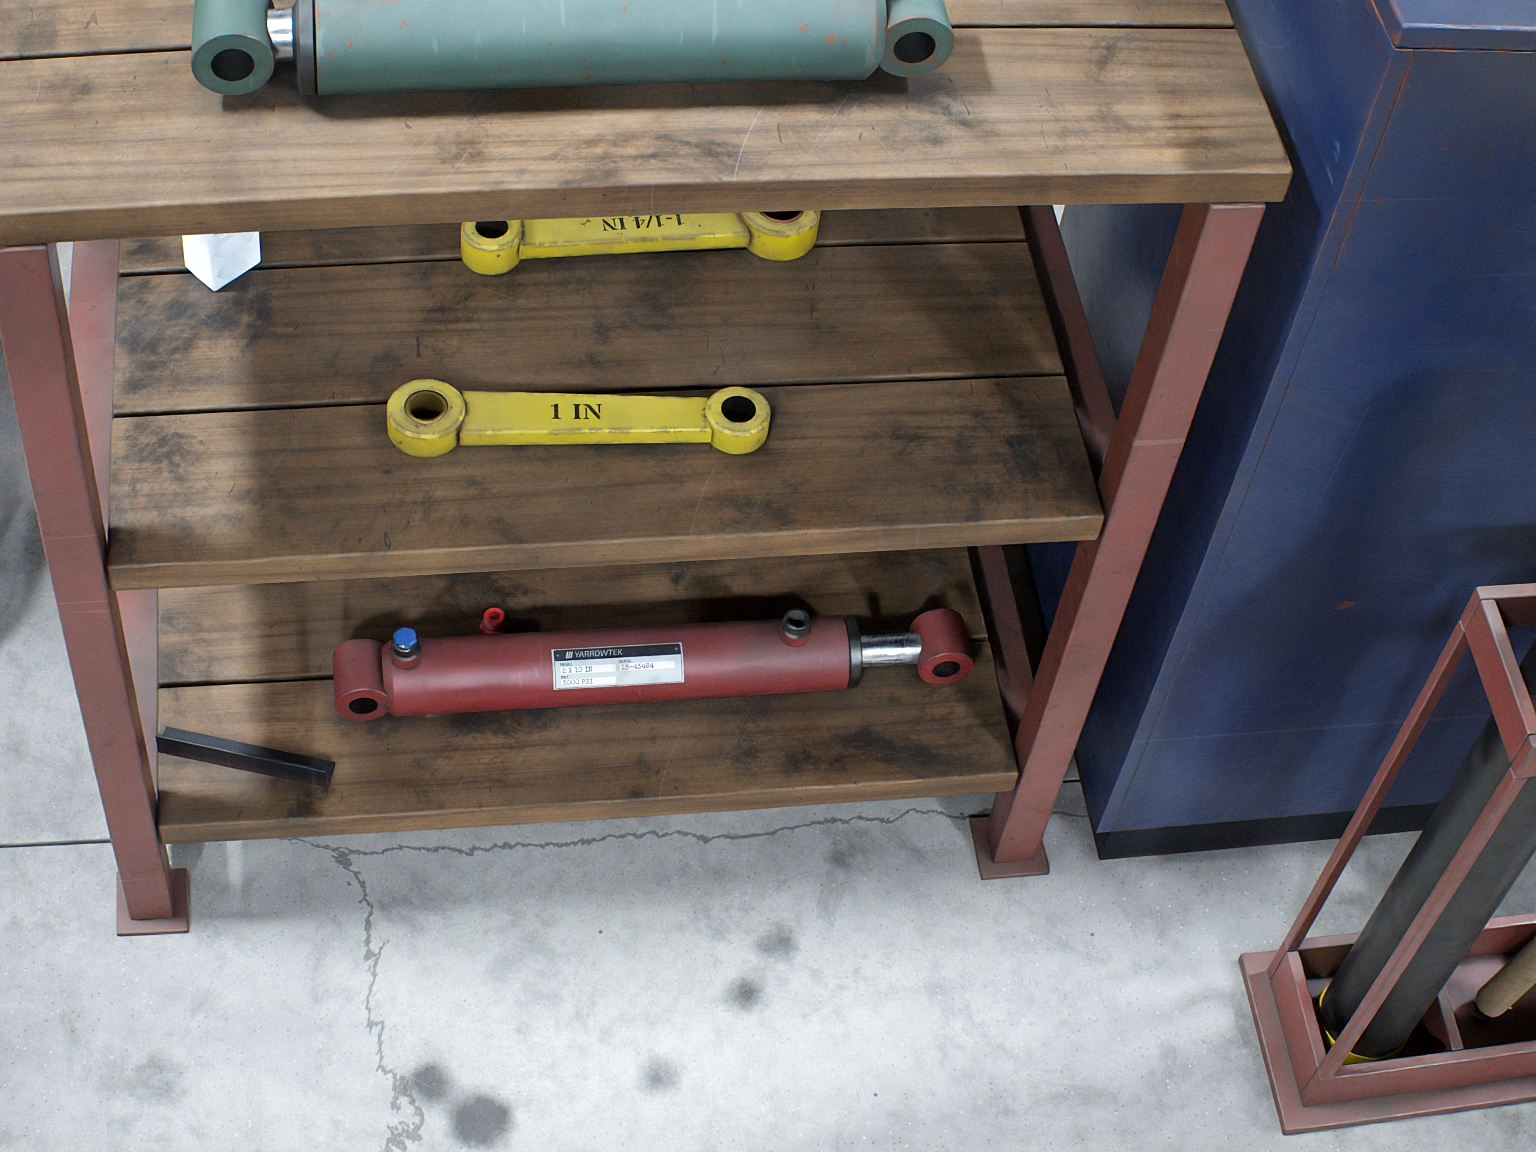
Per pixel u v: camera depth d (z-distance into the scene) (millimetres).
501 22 1488
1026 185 1557
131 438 1805
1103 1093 2136
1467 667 2082
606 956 2170
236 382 1848
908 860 2261
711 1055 2122
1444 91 1515
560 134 1527
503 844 2228
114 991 2095
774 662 2117
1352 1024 2010
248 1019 2094
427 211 1500
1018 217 2038
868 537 1833
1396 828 2322
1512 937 2218
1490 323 1709
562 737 2114
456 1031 2110
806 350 1924
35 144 1481
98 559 1721
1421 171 1573
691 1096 2097
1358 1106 2136
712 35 1513
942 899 2240
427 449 1813
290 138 1503
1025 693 2228
